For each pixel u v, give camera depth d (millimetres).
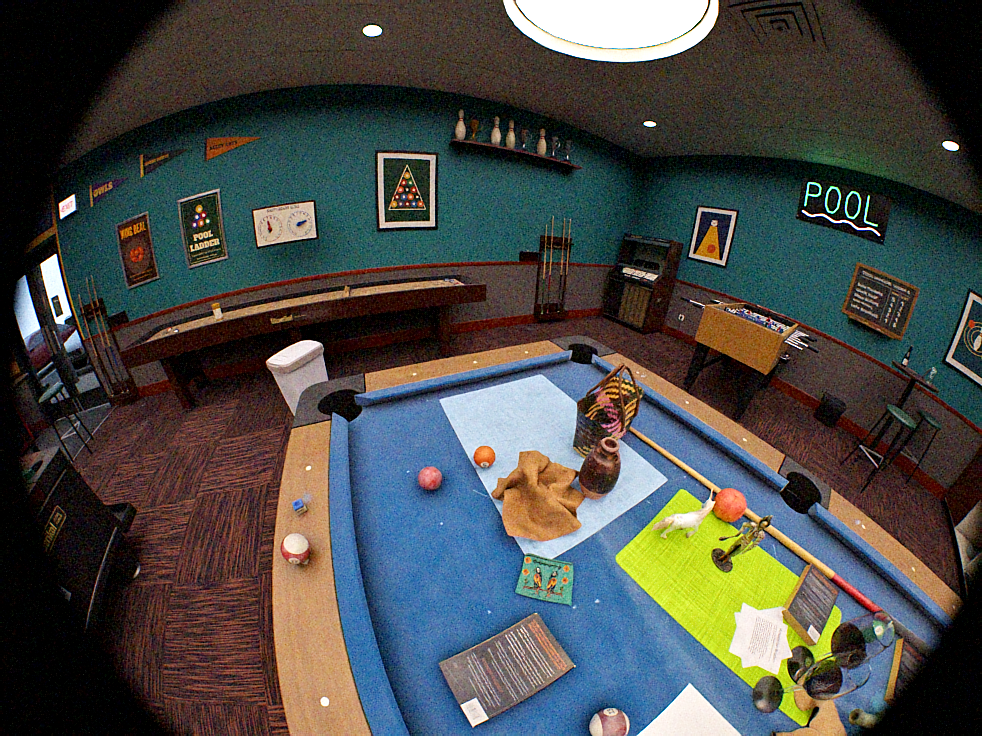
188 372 1589
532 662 275
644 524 517
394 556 427
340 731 129
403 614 335
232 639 456
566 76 1645
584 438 652
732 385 2668
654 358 3170
